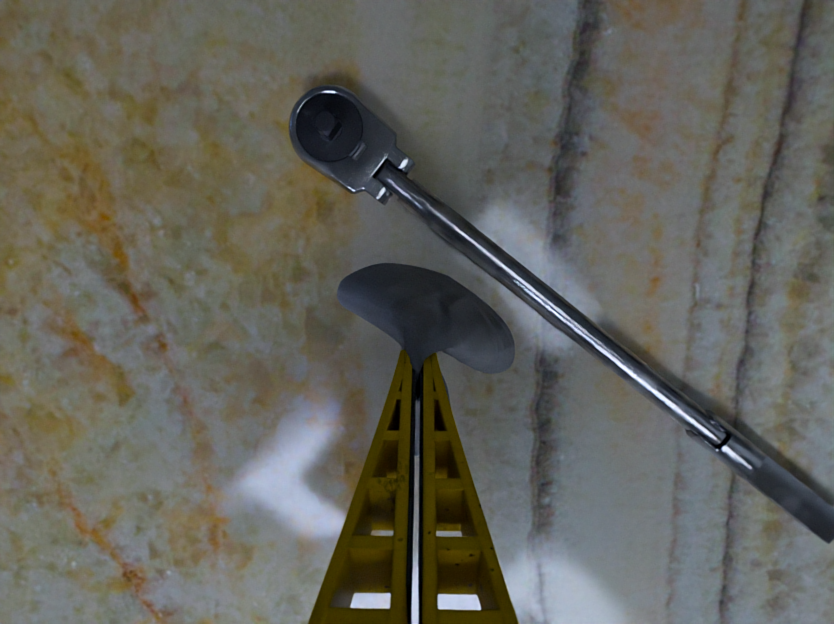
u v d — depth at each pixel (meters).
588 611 0.336
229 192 0.301
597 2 0.287
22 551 0.331
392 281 0.204
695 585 0.333
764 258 0.305
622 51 0.290
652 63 0.291
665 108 0.294
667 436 0.320
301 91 0.293
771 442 0.320
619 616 0.336
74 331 0.312
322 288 0.308
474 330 0.209
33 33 0.289
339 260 0.306
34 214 0.303
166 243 0.305
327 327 0.311
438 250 0.305
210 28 0.289
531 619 0.337
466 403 0.317
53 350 0.313
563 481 0.324
